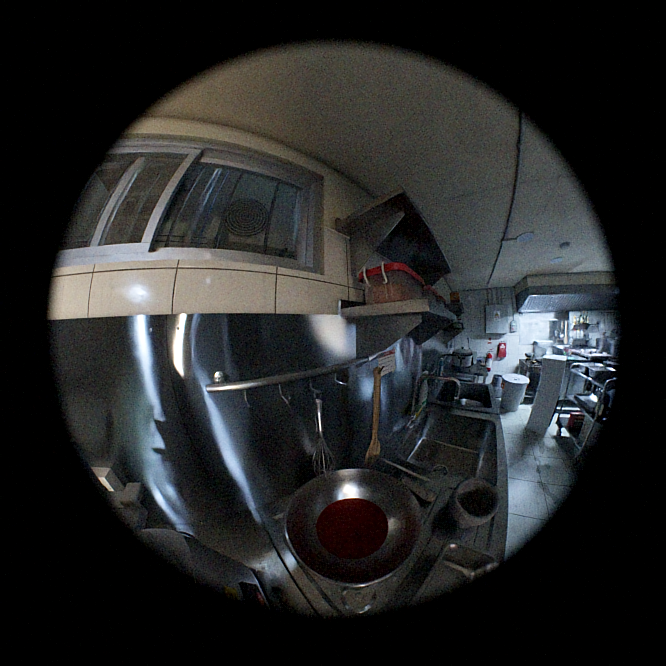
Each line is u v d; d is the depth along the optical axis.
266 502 0.247
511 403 1.072
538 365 0.893
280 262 0.368
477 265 1.289
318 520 0.204
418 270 0.815
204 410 0.211
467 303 2.530
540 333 1.093
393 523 0.165
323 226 0.439
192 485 0.129
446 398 1.245
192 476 0.140
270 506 0.239
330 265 0.452
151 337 0.145
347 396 0.483
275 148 0.276
